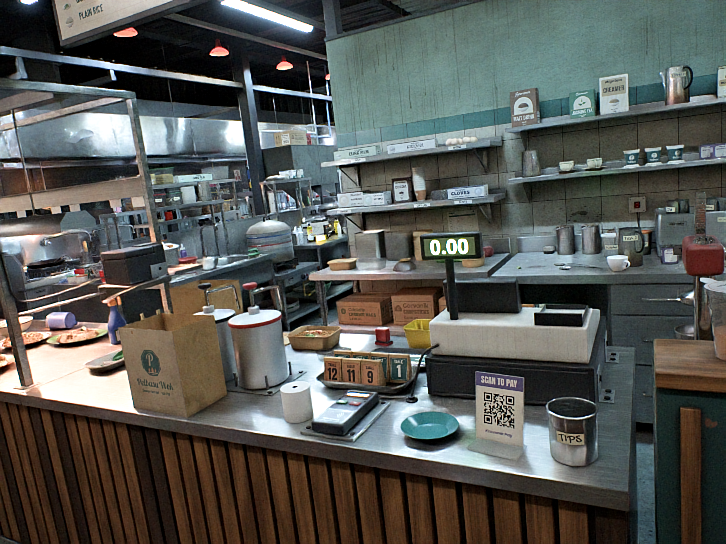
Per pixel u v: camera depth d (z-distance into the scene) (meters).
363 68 3.708
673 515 0.891
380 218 3.883
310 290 6.423
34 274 5.888
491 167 3.443
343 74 3.787
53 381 1.846
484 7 3.267
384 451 1.129
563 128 3.201
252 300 1.572
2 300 1.769
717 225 2.614
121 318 2.259
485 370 1.293
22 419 1.814
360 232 3.840
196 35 7.090
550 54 3.152
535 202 3.361
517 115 3.169
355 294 3.787
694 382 0.827
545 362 1.240
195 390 1.443
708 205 2.739
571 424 0.980
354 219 3.983
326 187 11.546
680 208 2.787
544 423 1.171
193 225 9.177
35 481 1.866
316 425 1.228
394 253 3.853
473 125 3.441
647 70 2.946
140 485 1.590
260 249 5.386
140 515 1.610
